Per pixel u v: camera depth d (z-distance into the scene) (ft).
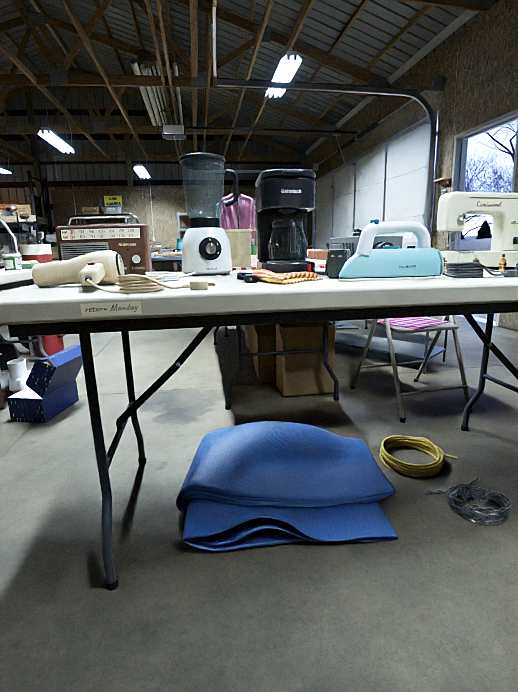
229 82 13.516
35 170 31.867
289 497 4.008
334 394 6.928
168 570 3.281
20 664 2.473
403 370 8.518
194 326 2.586
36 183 32.114
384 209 19.716
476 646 2.546
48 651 2.568
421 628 2.701
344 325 13.111
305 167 33.999
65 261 3.067
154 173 33.791
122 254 3.919
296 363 7.017
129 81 17.780
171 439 5.618
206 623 2.790
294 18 17.287
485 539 3.529
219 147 33.747
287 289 2.532
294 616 2.835
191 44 15.181
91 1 20.554
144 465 4.939
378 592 3.018
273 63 21.798
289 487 4.150
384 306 2.640
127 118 22.582
